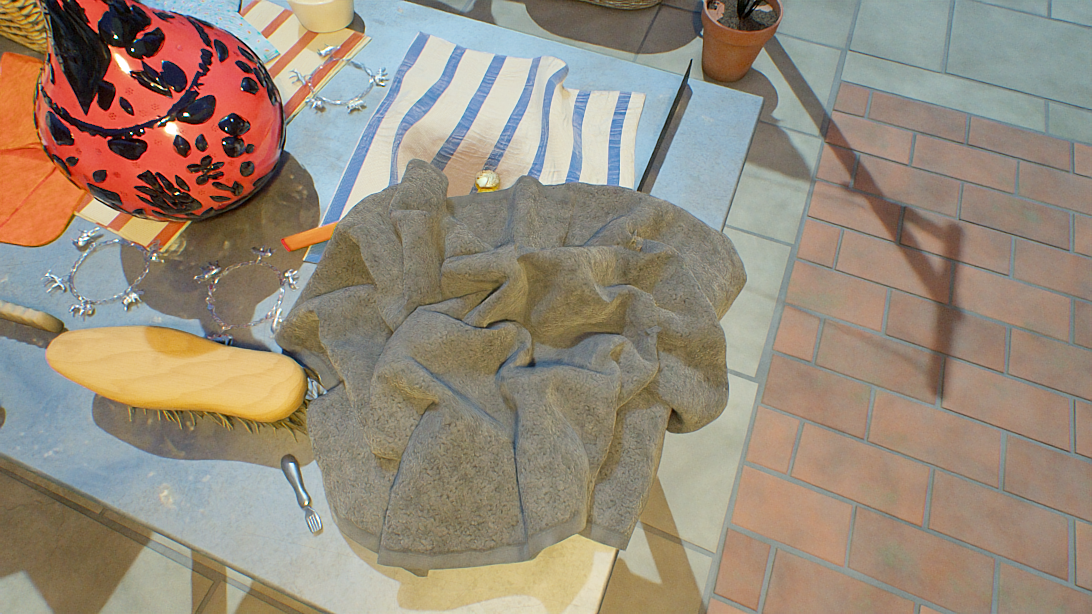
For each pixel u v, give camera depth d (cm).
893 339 133.7
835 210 149.9
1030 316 136.1
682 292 41.3
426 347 35.8
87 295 45.1
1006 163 156.9
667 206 44.9
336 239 41.1
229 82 40.0
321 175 50.5
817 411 125.7
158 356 37.5
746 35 152.5
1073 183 153.8
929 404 126.7
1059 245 144.8
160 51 37.2
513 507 34.7
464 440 33.1
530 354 41.1
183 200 40.6
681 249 45.2
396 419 34.3
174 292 45.2
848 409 125.9
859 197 151.8
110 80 36.1
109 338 38.1
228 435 40.1
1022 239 146.1
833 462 120.7
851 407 126.1
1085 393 127.3
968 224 147.8
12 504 117.4
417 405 35.2
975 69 173.2
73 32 34.4
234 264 46.2
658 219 44.5
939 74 172.5
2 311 41.7
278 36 58.3
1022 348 132.3
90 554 113.1
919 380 129.0
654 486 118.6
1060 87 169.8
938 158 157.8
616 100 54.2
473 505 33.5
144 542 114.4
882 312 136.6
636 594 109.7
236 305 44.7
